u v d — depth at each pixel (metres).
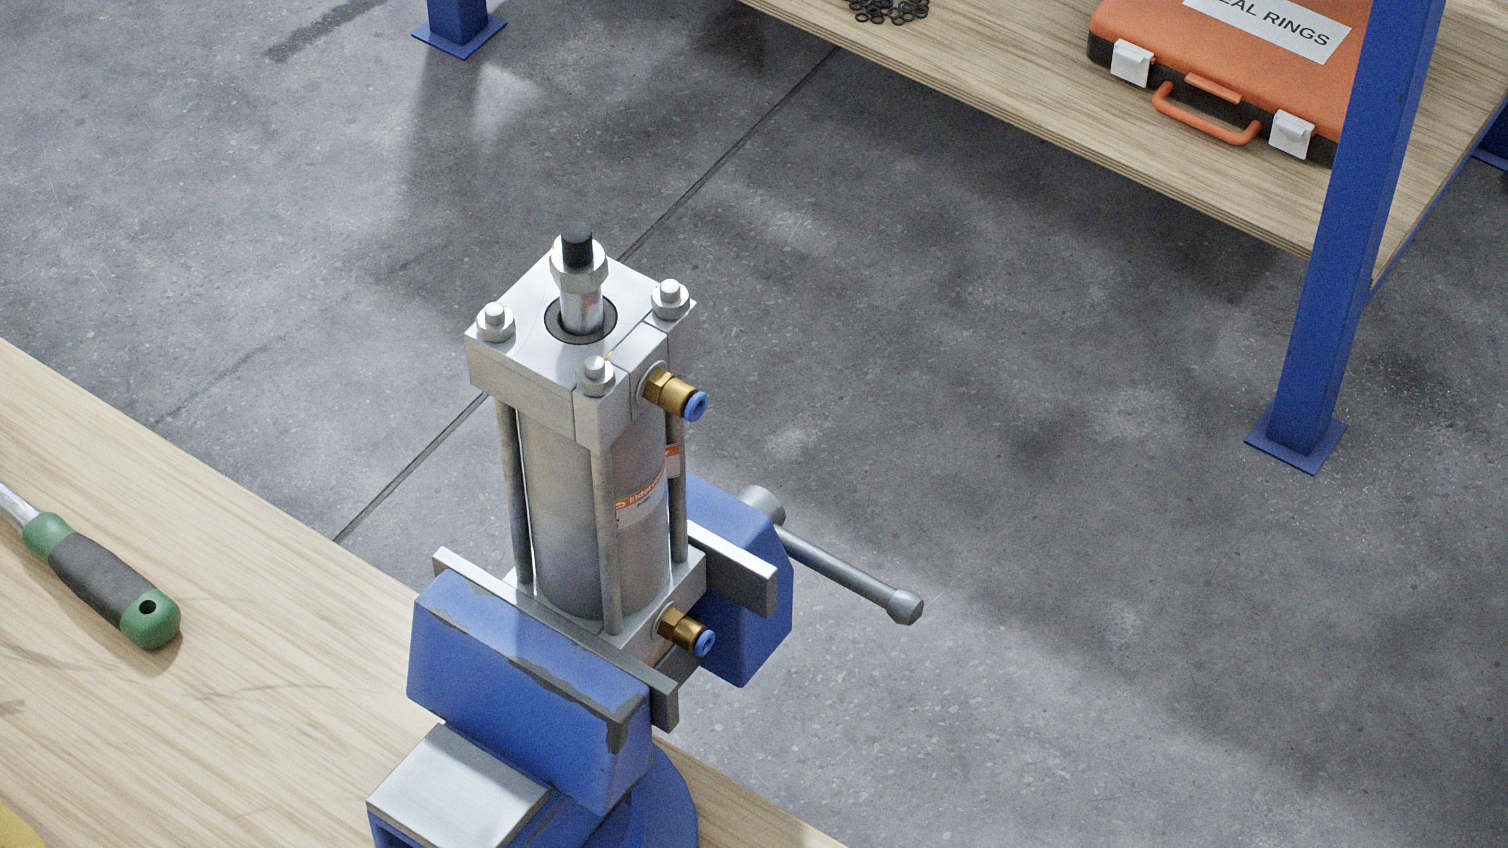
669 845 1.125
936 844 2.165
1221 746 2.232
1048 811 2.188
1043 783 2.207
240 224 2.663
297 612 1.231
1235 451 2.461
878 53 2.526
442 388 2.510
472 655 1.036
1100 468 2.446
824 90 2.805
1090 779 2.209
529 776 1.049
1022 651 2.302
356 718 1.190
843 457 2.454
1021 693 2.271
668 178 2.710
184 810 1.154
